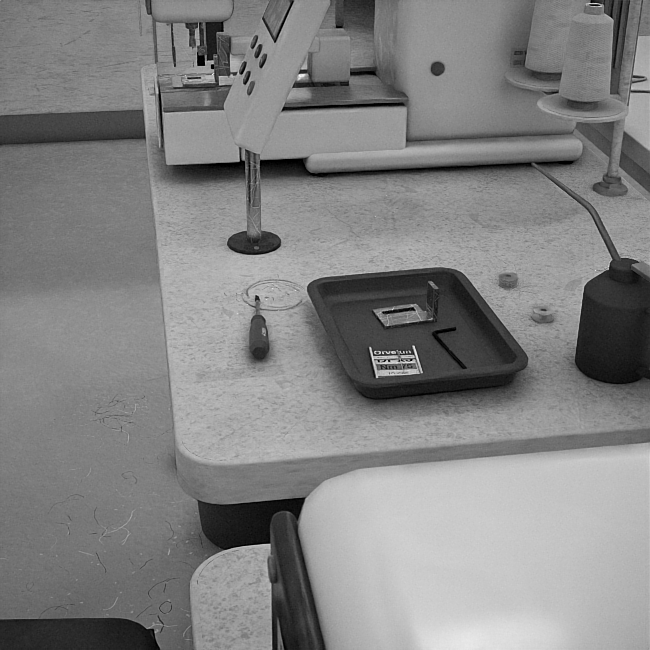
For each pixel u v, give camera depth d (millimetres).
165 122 1379
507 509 232
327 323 1040
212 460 888
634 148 1538
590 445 937
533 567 216
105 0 3699
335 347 1002
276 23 1125
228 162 1417
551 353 1046
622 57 1473
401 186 1422
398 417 947
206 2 1370
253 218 1238
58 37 3728
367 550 222
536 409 960
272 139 1412
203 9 1374
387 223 1316
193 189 1405
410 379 953
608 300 969
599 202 1382
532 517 230
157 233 1283
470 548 221
